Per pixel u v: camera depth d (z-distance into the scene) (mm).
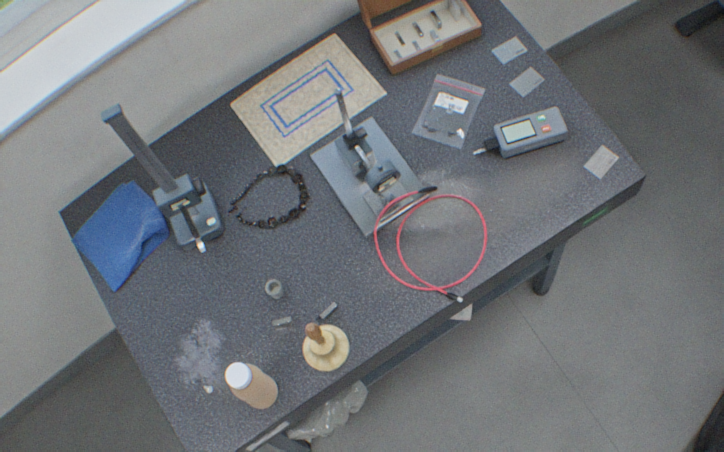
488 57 1640
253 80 1631
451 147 1603
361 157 1500
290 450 2160
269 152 1597
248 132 1609
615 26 2589
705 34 2597
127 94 1478
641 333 2411
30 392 2269
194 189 1431
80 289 1993
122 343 2400
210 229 1537
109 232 1561
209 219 1540
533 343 2404
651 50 2581
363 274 1556
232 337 1534
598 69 2565
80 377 2381
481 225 1574
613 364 2394
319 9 1635
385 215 1539
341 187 1570
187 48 1478
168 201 1412
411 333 1557
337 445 2350
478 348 2401
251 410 1510
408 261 1561
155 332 1536
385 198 1545
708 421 2265
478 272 1558
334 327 1531
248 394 1381
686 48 2585
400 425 2361
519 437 2356
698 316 2421
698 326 2415
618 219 2472
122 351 2396
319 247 1566
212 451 1496
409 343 1616
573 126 1612
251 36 1575
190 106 1655
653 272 2444
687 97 2551
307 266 1559
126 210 1569
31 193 1525
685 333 2411
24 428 2351
